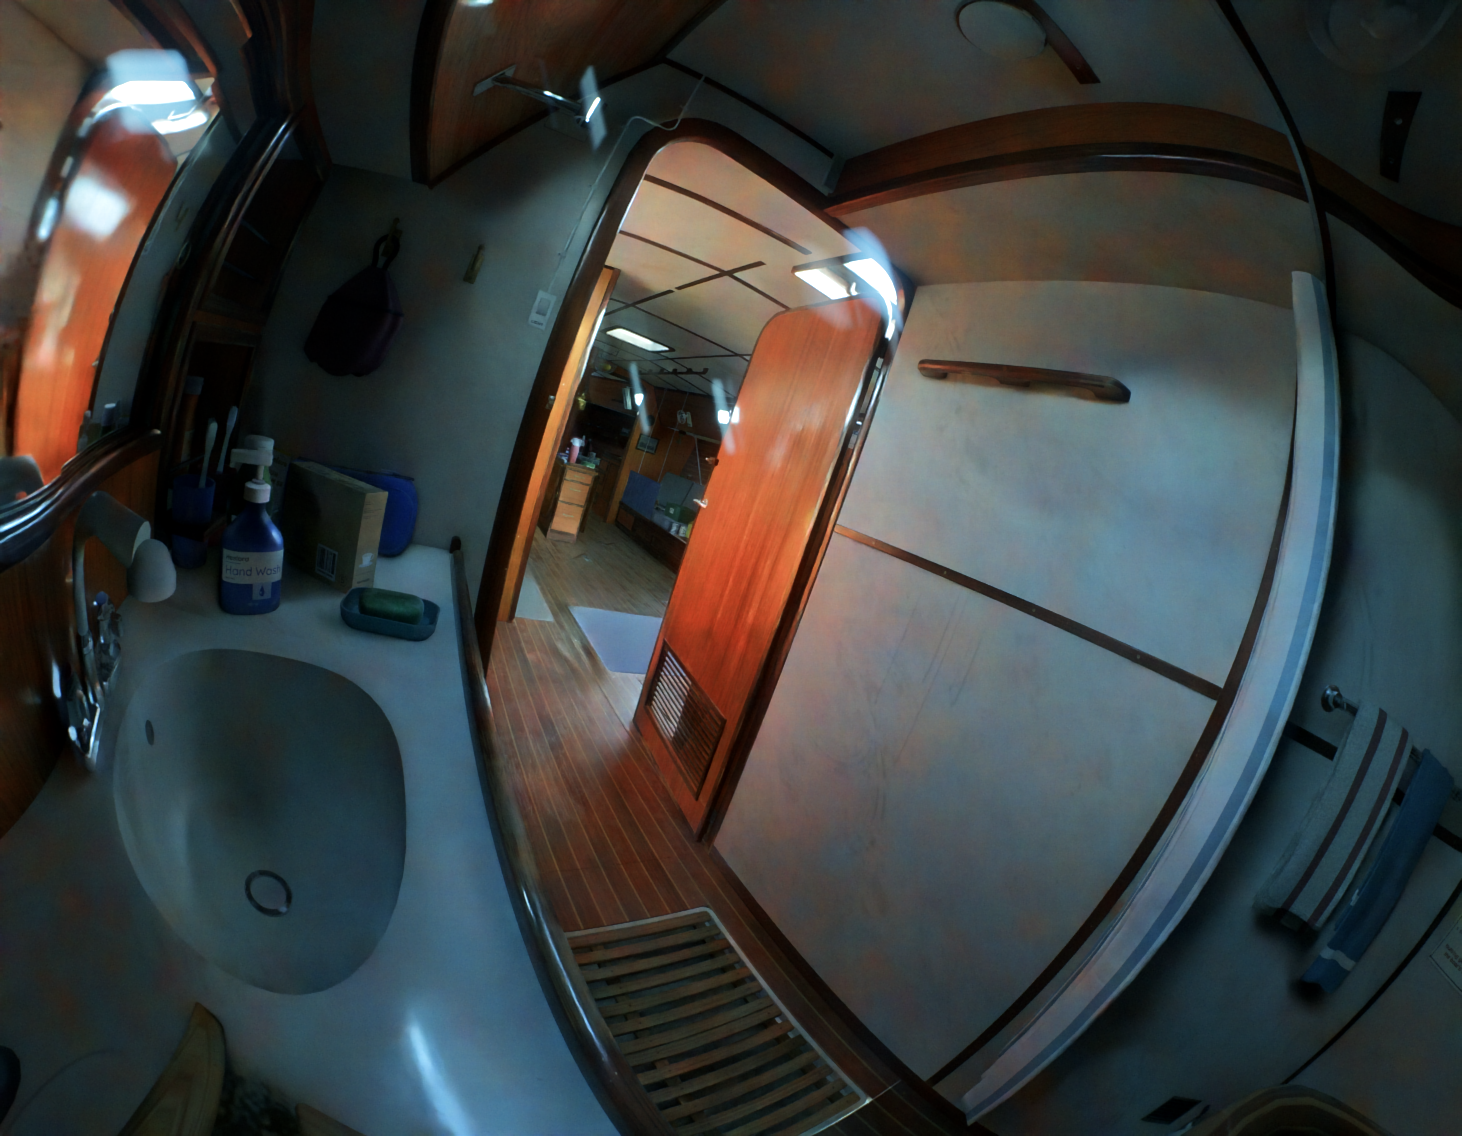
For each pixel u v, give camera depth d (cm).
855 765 109.7
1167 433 69.3
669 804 162.4
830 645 122.6
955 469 103.4
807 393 146.4
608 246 77.3
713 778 145.3
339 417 62.4
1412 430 24.7
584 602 329.2
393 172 51.6
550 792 145.2
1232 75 15.9
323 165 39.8
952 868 85.7
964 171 67.8
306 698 35.8
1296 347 44.4
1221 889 46.7
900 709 103.7
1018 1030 62.8
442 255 63.3
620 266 222.5
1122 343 76.6
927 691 99.5
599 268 78.0
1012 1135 48.1
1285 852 37.7
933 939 83.9
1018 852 76.8
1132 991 50.7
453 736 36.9
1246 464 57.7
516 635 243.4
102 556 14.4
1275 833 42.5
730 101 77.6
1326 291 35.0
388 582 58.1
